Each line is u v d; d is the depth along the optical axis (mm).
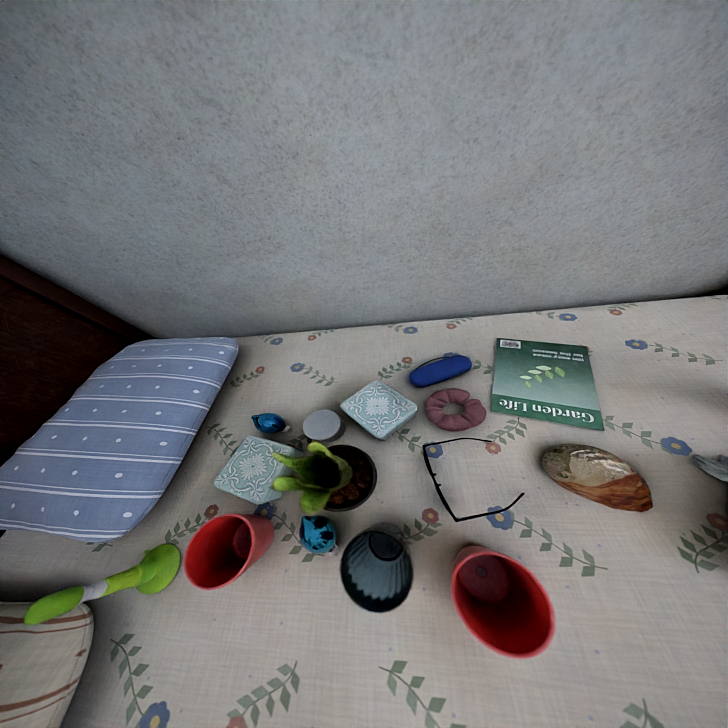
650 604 319
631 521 374
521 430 484
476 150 403
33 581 442
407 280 670
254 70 323
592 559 354
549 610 272
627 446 439
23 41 302
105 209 491
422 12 283
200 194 465
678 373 510
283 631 355
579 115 364
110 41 302
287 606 372
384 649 330
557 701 285
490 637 273
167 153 406
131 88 338
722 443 419
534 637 267
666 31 295
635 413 473
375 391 522
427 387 580
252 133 383
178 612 384
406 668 318
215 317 824
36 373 626
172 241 558
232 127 376
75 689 327
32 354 623
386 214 501
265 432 531
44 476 448
